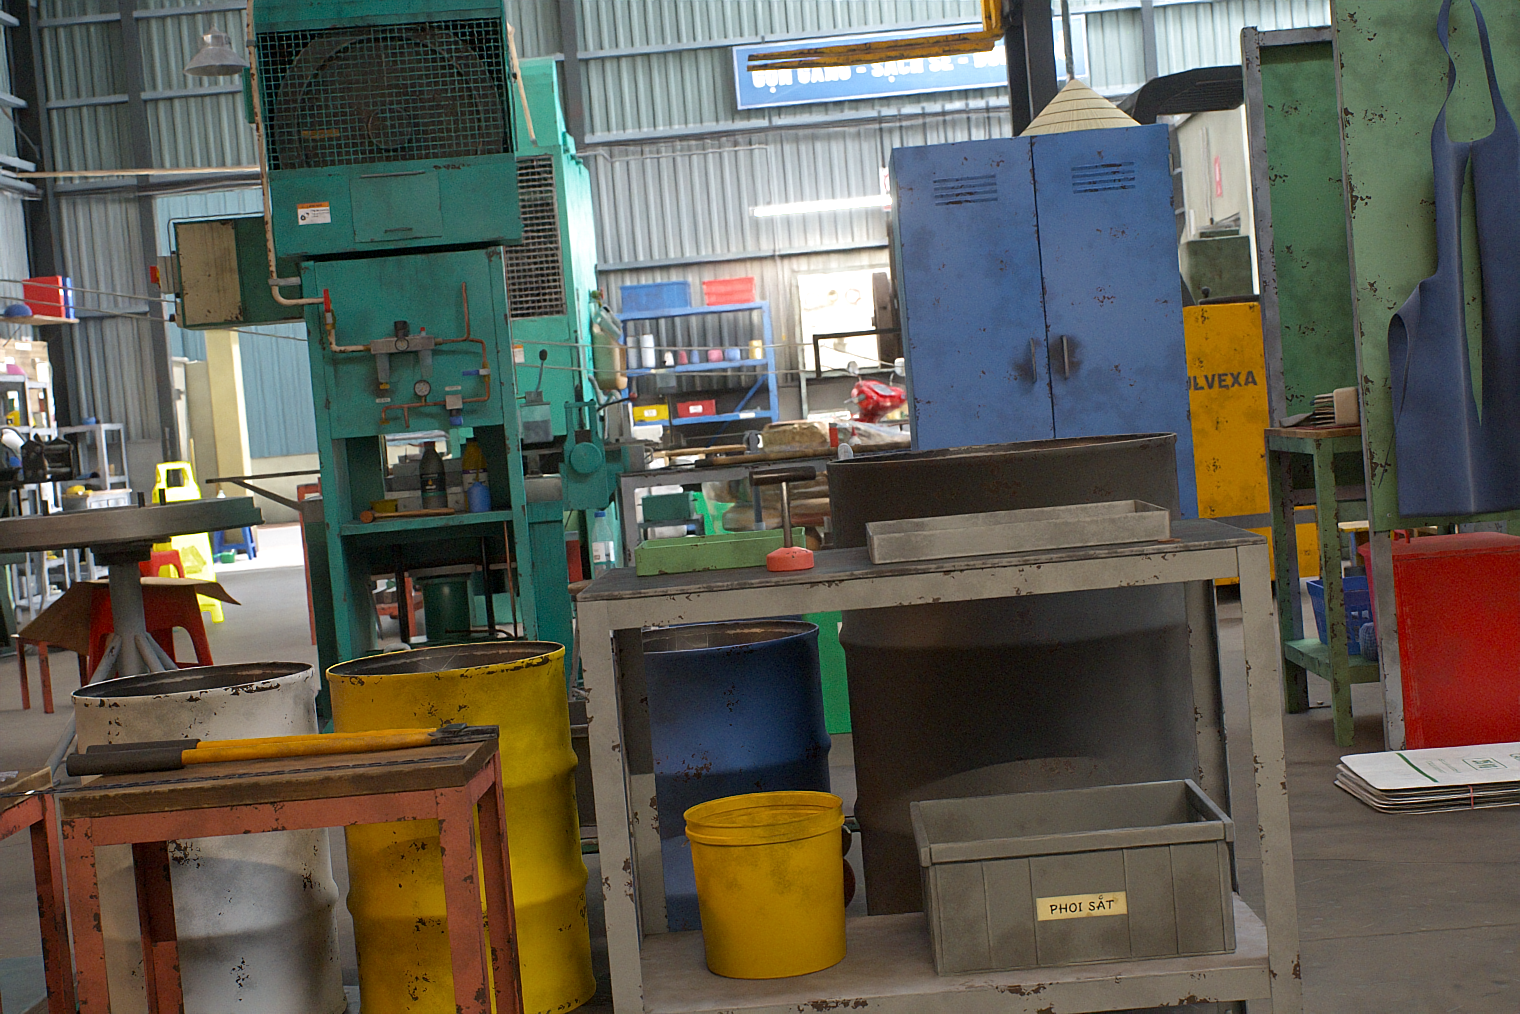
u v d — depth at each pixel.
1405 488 4.813
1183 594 3.410
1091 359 6.126
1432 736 5.042
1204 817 2.958
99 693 3.708
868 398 12.834
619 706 3.159
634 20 16.887
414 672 3.809
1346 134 4.871
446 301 6.772
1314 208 5.929
